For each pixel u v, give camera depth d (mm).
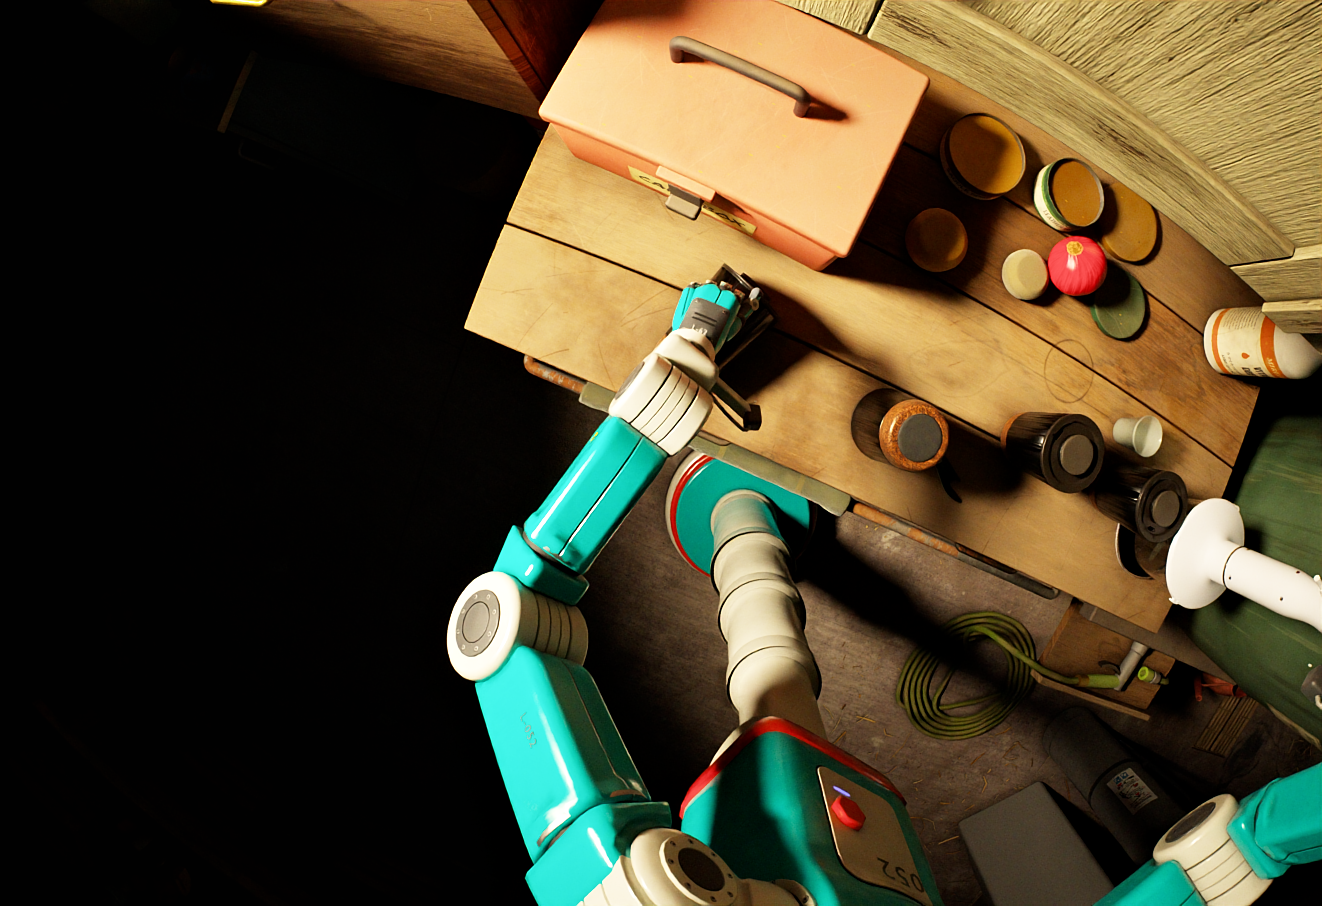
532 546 410
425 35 524
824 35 474
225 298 1647
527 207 661
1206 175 210
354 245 1580
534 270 670
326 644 1784
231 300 1646
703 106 497
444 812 1846
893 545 1556
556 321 676
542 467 1617
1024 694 1556
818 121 489
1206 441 612
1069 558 655
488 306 681
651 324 667
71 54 861
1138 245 579
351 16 507
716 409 673
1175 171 224
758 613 770
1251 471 654
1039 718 1587
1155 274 592
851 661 1614
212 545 1787
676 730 1697
